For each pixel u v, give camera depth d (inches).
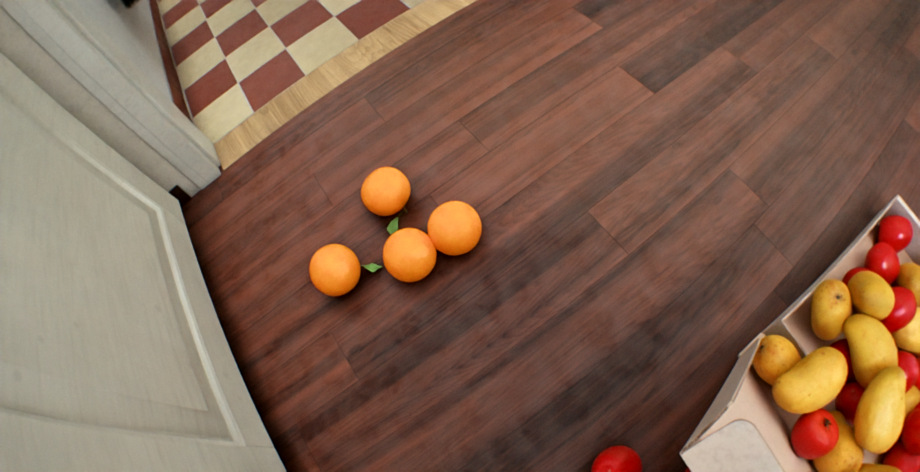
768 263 24.11
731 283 24.24
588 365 24.36
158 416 15.83
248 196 34.55
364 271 29.63
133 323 17.91
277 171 34.90
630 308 25.11
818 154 25.96
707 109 29.24
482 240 28.78
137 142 29.18
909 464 15.04
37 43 19.27
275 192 34.05
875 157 24.71
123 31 34.03
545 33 35.14
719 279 24.51
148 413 15.34
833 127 26.44
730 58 30.65
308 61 39.86
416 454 24.28
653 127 29.54
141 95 27.34
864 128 25.77
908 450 14.95
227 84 41.57
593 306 25.64
